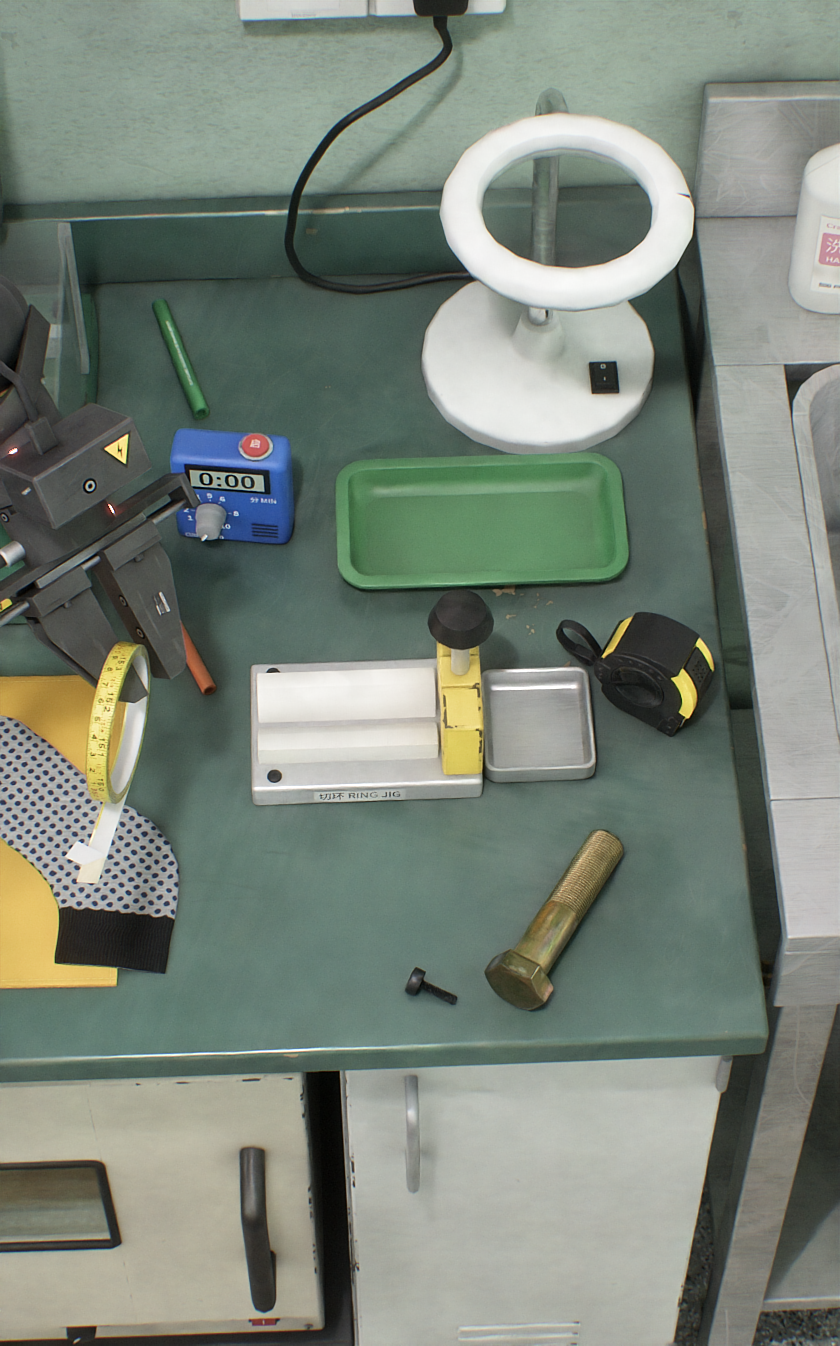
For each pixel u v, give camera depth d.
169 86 2.004
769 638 1.897
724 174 2.073
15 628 1.960
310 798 1.875
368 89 2.015
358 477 2.016
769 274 2.080
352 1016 1.794
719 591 2.523
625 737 1.913
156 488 1.623
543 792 1.888
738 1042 1.794
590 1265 2.157
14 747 1.898
